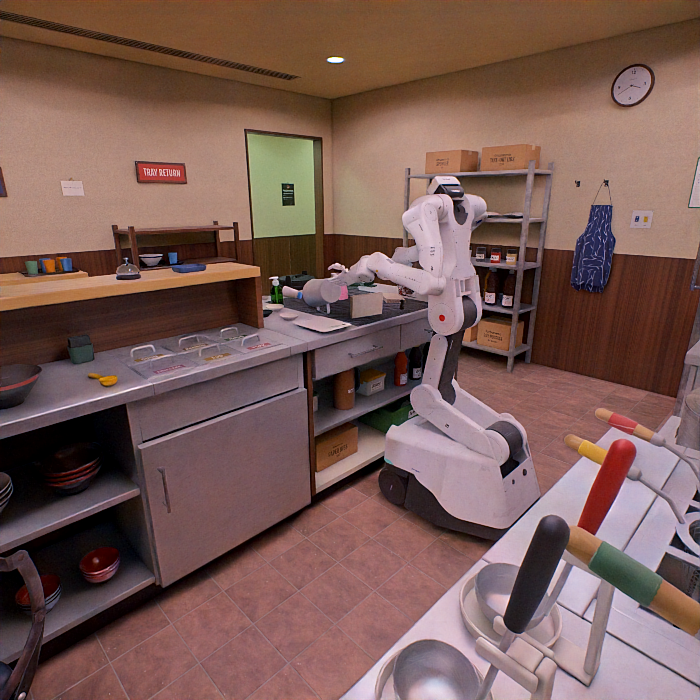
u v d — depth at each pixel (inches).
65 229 142.26
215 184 172.94
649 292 131.83
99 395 53.12
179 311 75.81
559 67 135.63
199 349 65.85
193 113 161.71
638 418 120.65
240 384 66.53
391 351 89.08
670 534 30.88
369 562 73.20
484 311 170.82
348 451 93.29
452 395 85.00
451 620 24.59
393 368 111.90
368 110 188.57
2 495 51.74
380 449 96.31
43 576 59.60
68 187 140.29
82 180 142.62
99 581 60.86
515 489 76.50
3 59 123.83
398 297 101.57
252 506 71.51
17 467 63.89
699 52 113.14
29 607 55.46
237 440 66.75
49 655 57.93
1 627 56.05
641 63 121.71
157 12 107.58
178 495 61.85
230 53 137.96
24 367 53.35
